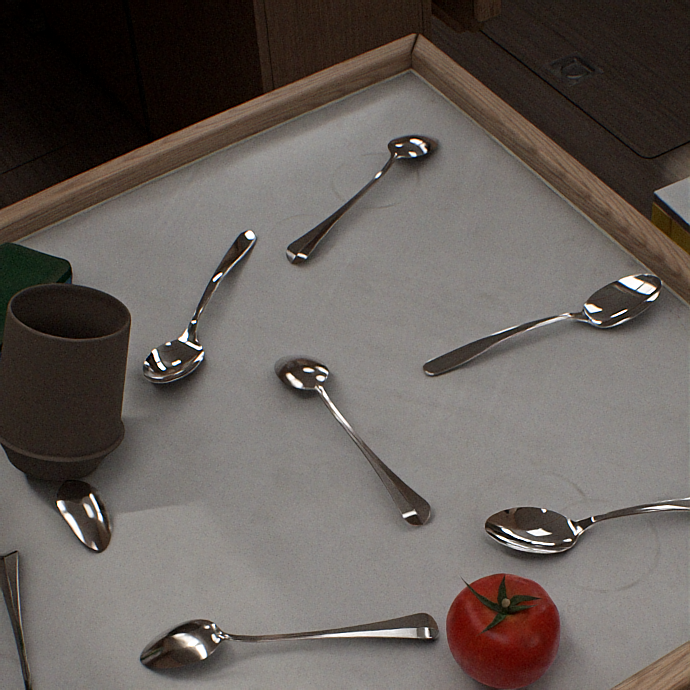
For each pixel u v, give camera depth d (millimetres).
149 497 1083
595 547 1041
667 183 2634
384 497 1074
